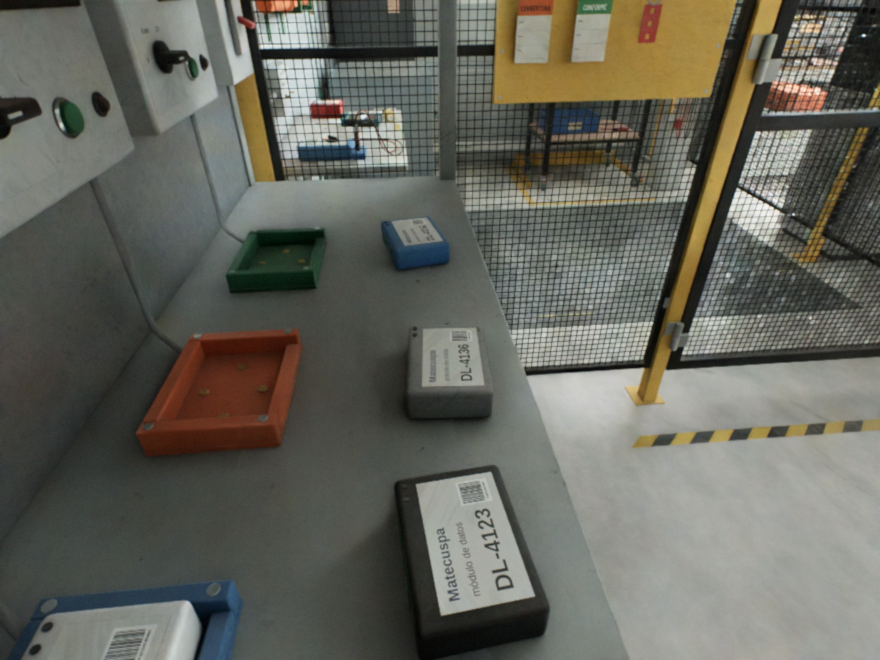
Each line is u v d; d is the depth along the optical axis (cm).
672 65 120.2
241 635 33.5
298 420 50.0
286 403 50.4
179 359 53.5
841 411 179.1
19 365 41.9
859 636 117.9
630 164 427.9
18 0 35.0
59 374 46.5
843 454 162.8
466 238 85.9
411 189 107.2
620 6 112.5
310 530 39.8
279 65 145.8
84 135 41.7
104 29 49.3
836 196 254.8
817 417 176.7
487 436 47.9
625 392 188.2
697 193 141.0
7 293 41.1
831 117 131.7
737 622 120.4
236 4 84.1
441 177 112.0
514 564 33.5
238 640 33.2
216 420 45.8
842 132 261.0
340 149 126.8
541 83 119.8
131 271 53.6
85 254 51.3
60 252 47.6
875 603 124.1
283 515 41.0
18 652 30.1
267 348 57.8
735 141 132.3
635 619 121.0
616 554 134.7
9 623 32.1
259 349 57.8
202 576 36.8
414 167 268.9
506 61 116.5
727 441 167.7
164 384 50.1
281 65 147.3
